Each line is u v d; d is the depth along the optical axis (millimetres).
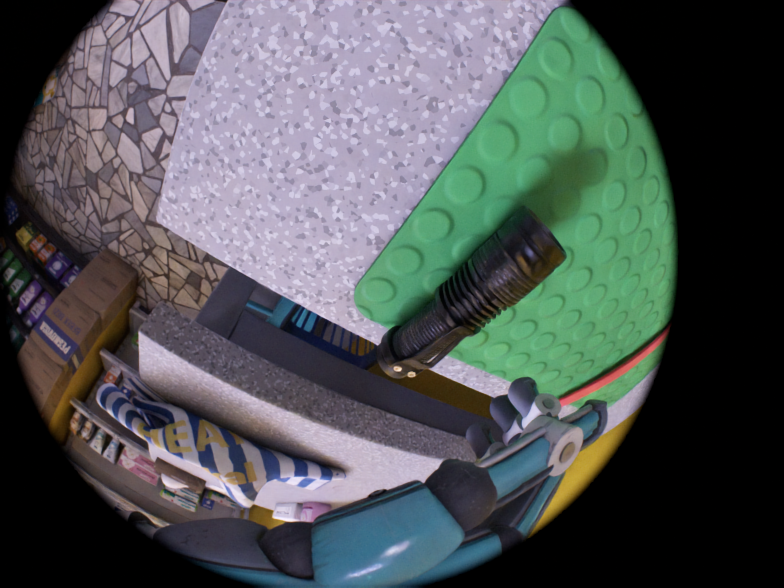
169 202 131
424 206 111
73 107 926
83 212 1283
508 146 92
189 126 108
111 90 883
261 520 1016
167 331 202
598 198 93
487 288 102
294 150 109
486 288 102
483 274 100
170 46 783
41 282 1158
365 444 232
